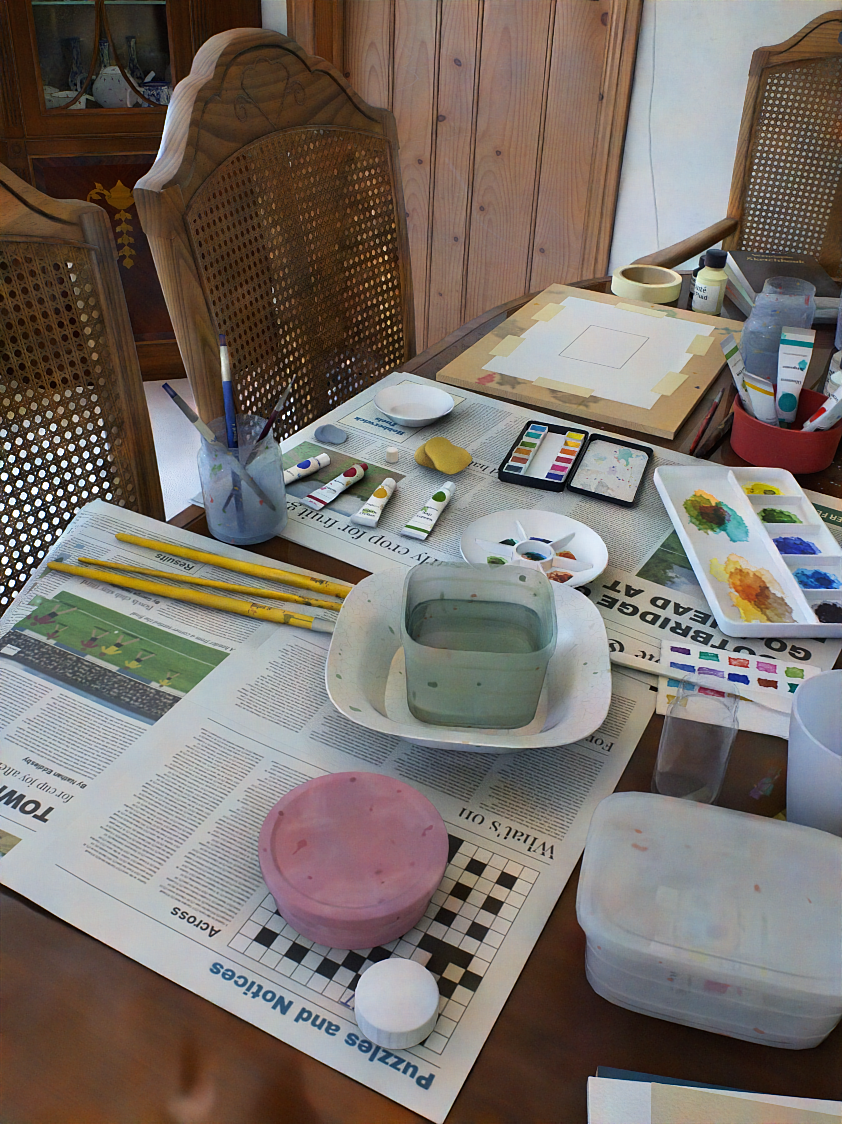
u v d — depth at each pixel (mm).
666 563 937
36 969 577
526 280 2785
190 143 1089
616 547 956
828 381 1234
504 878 640
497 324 1410
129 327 1032
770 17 2112
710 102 2246
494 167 2679
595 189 2451
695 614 874
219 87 1132
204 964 582
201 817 671
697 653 828
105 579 874
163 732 731
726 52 2184
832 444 1079
